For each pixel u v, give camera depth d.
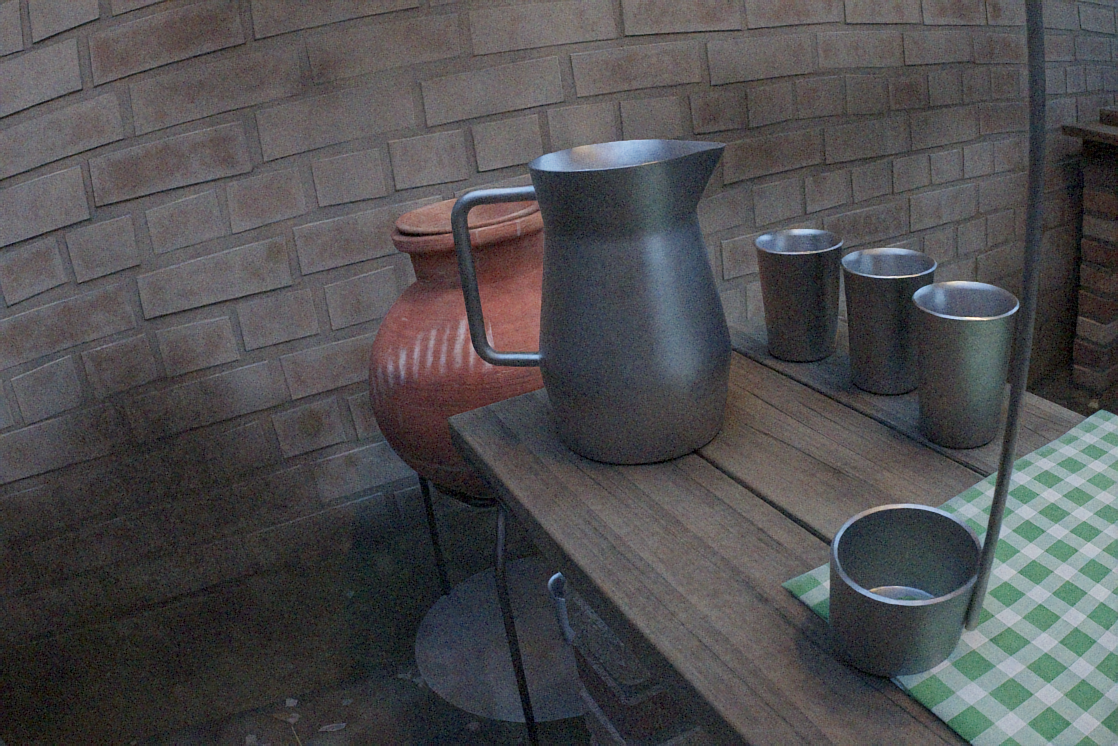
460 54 1.168
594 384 0.515
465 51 1.169
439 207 0.996
